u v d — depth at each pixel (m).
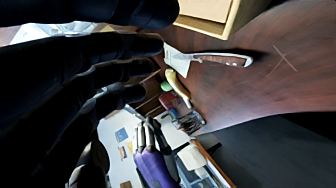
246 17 0.077
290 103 0.104
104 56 0.070
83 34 0.061
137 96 0.111
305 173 0.543
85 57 0.063
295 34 0.075
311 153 0.563
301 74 0.085
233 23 0.076
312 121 0.608
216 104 0.249
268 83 0.111
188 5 0.118
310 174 0.539
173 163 0.244
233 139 0.744
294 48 0.079
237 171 0.639
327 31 0.067
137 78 0.540
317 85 0.083
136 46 0.080
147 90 0.759
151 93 0.727
